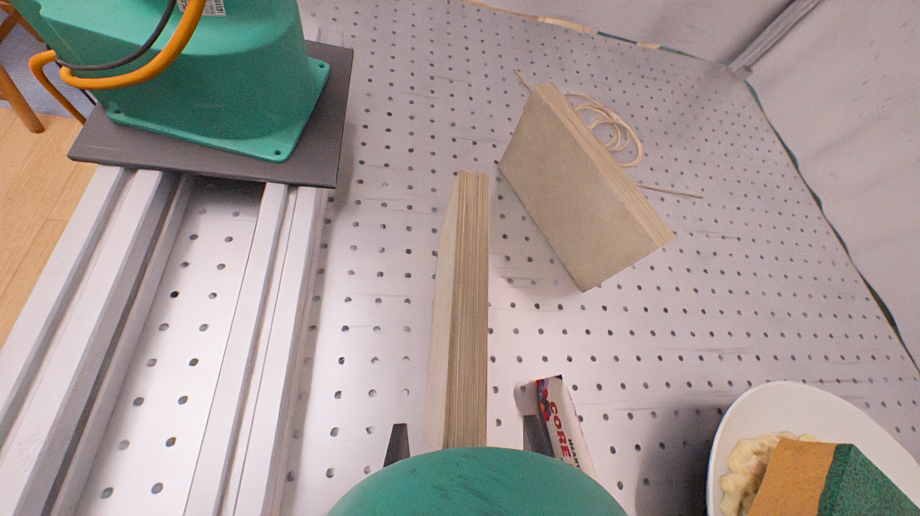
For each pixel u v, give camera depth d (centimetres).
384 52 42.0
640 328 33.7
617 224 26.8
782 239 45.0
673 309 35.7
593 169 26.8
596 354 31.3
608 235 28.0
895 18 44.4
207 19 20.2
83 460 19.5
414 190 34.3
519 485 6.2
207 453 18.6
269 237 24.5
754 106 58.7
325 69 31.4
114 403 21.5
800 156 54.1
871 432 29.6
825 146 51.0
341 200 31.8
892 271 43.3
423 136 37.7
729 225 43.7
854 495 21.0
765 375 34.9
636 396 30.5
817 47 52.6
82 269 21.4
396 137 36.7
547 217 34.1
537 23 53.5
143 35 19.5
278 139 26.9
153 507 20.1
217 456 18.6
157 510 20.1
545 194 33.0
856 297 43.5
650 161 45.5
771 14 55.8
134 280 22.6
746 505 25.6
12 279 81.5
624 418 29.3
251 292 22.6
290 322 22.4
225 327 25.0
